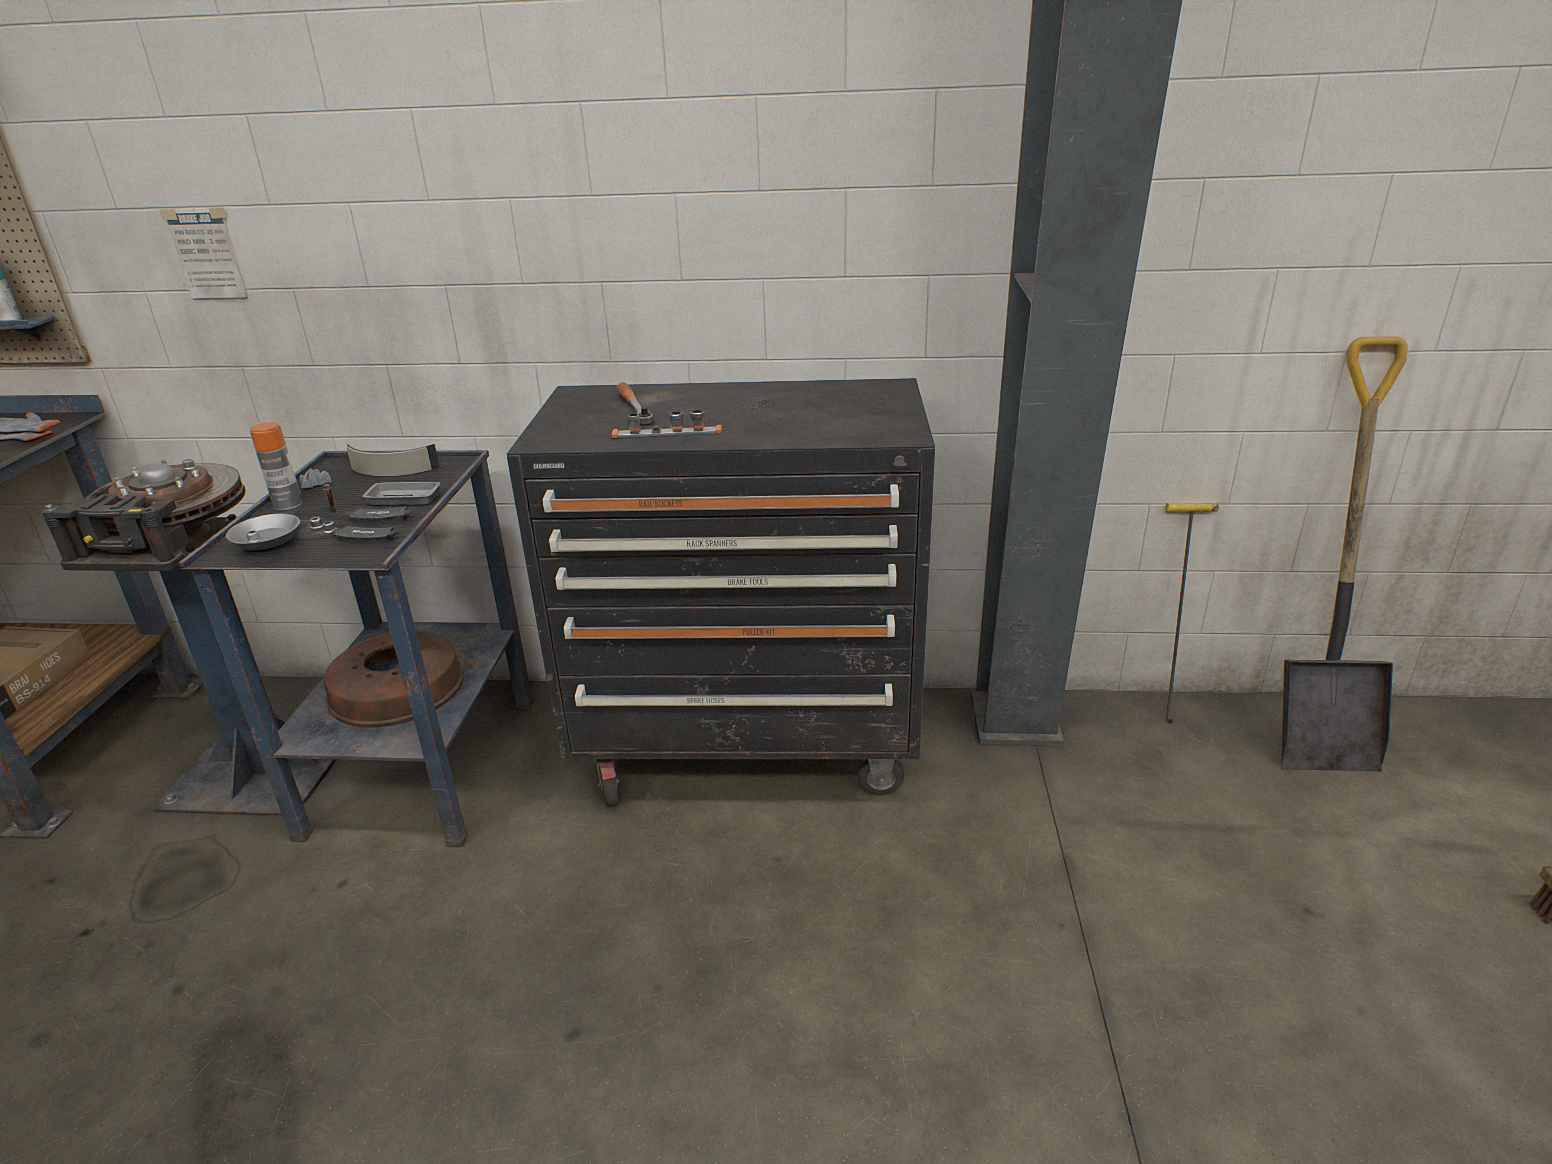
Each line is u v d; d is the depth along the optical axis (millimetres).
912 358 2461
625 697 2299
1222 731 2712
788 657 2270
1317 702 2551
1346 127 2134
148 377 2658
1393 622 2713
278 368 2614
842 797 2534
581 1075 1876
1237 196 2218
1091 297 2002
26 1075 1920
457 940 2172
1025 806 2480
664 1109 1809
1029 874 2280
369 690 2392
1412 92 2091
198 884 2350
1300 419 2456
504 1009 2011
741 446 2036
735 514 2096
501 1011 2007
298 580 2944
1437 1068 1823
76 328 2605
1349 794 2474
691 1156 1731
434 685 2445
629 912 2224
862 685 2299
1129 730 2731
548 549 2159
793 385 2382
